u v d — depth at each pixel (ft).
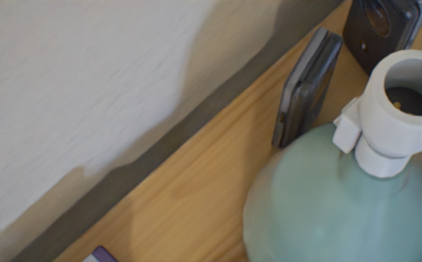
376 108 1.239
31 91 1.516
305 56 1.792
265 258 1.740
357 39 2.101
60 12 1.403
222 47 2.087
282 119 1.907
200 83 2.148
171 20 1.753
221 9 1.913
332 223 1.563
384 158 1.383
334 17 2.250
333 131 1.657
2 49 1.349
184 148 2.089
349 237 1.561
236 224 2.013
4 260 1.987
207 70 2.121
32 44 1.407
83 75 1.627
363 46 2.090
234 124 2.118
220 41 2.048
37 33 1.395
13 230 1.901
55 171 1.847
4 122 1.521
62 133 1.738
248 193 1.854
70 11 1.425
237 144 2.097
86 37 1.530
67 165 1.874
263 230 1.720
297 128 1.911
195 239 1.996
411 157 1.470
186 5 1.757
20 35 1.360
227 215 2.022
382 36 1.978
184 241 1.994
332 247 1.582
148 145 2.180
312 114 1.972
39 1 1.332
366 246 1.566
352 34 2.113
